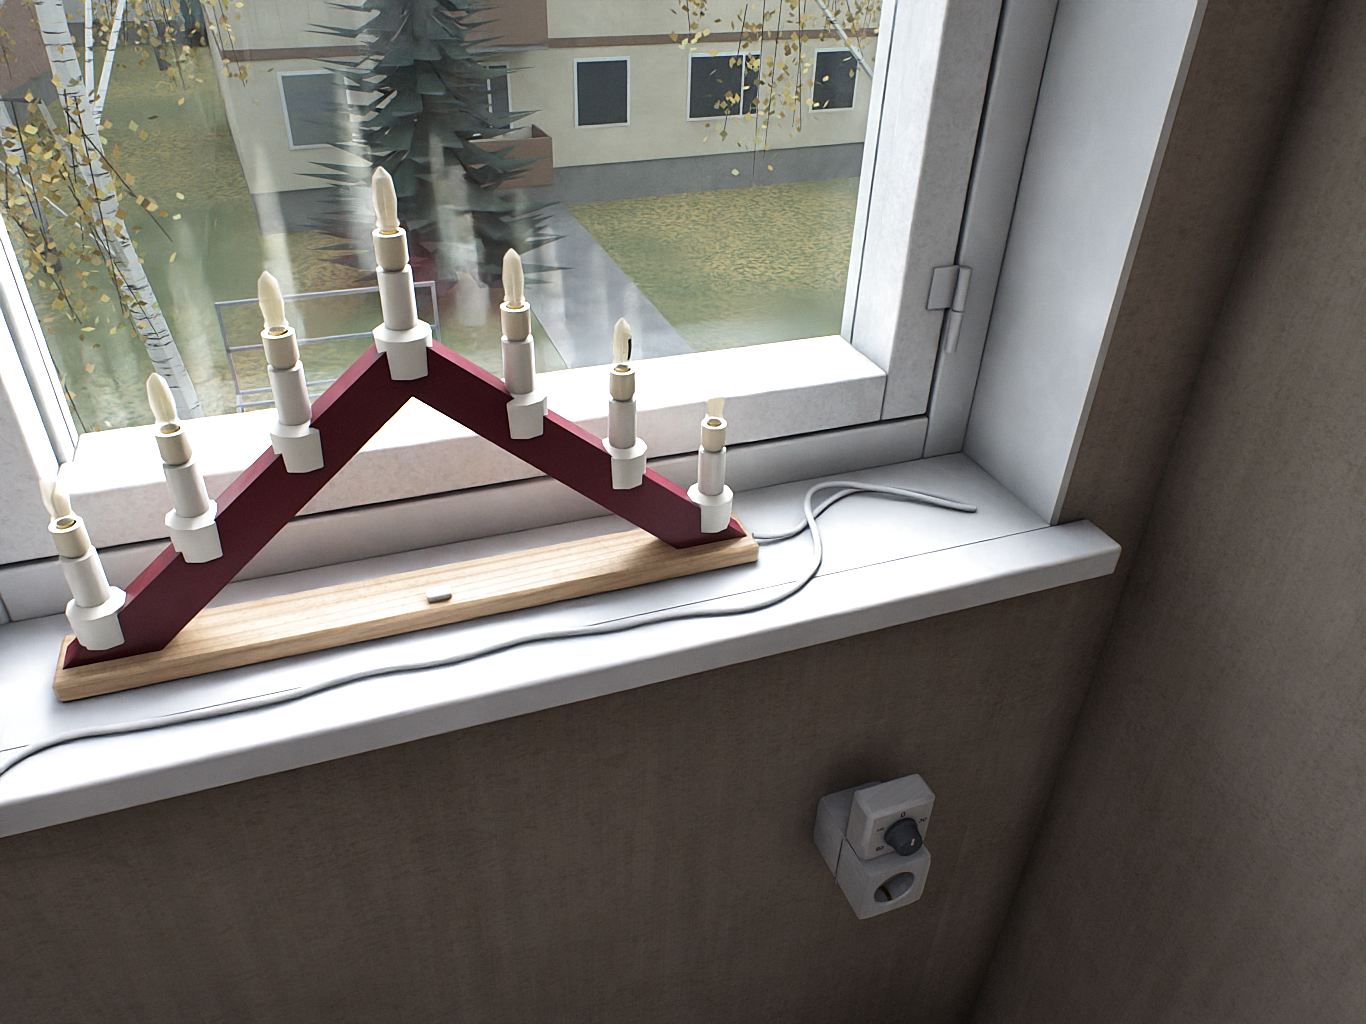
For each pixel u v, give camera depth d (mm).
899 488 814
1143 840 901
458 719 611
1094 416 738
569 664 631
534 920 822
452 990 834
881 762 880
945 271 765
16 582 633
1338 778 699
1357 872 697
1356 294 627
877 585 711
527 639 645
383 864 721
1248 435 722
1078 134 684
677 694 737
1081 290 707
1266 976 791
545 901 814
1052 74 697
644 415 740
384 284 540
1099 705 926
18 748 558
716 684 746
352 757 656
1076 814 986
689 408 751
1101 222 678
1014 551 752
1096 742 939
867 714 835
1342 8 604
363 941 759
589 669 630
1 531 614
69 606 580
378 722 589
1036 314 756
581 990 904
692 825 830
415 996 820
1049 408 761
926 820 817
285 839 674
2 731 568
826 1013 1107
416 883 745
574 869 805
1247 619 751
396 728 597
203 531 570
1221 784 802
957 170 724
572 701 638
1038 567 739
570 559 698
